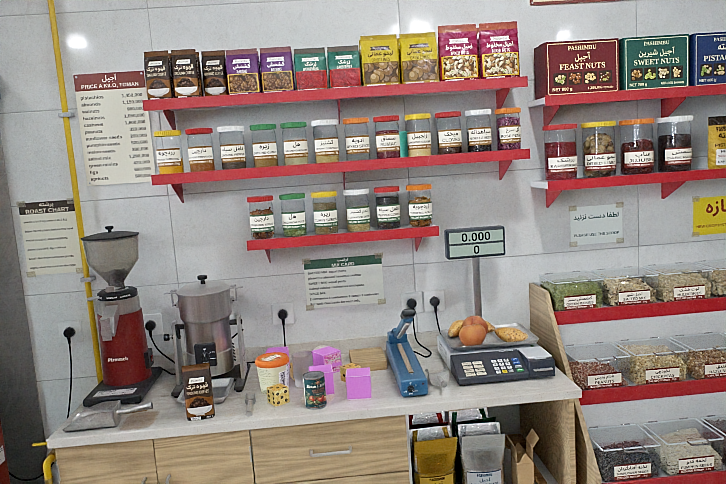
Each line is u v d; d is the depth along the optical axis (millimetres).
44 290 2397
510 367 2098
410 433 2137
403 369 2093
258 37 2332
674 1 2426
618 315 2351
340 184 2426
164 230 2400
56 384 2447
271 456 1963
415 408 1955
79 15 2278
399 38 2224
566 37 2414
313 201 2427
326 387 2078
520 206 2488
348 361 2408
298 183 2413
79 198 2332
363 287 2482
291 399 2066
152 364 2295
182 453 1941
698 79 2299
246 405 2042
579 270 2540
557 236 2515
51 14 2232
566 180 2290
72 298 2408
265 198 2240
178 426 1914
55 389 2450
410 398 2006
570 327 2347
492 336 2299
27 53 2282
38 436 2459
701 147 2510
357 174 2425
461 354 2178
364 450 1983
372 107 2396
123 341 2195
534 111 2443
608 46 2262
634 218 2528
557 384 2037
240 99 2169
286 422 1930
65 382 2449
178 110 2312
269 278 2453
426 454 2082
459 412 2270
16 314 2391
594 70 2269
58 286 2399
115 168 2351
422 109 2410
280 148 2391
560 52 2249
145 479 1930
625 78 2282
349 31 2353
